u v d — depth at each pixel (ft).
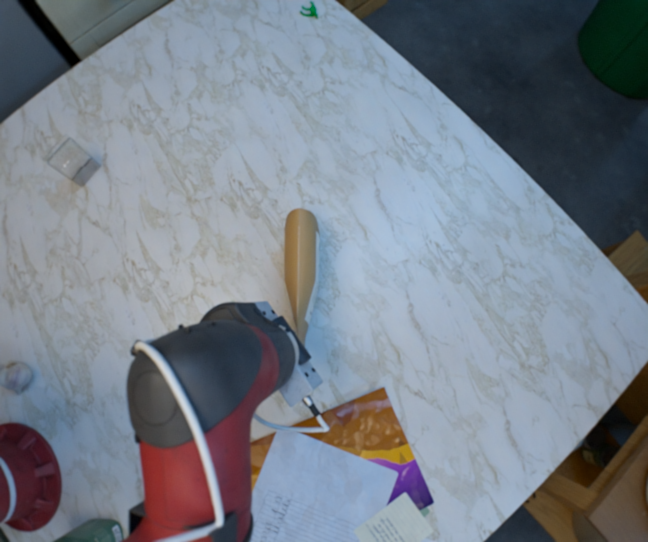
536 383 2.086
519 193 2.365
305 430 1.399
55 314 2.188
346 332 2.161
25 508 1.765
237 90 2.555
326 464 1.988
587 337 2.145
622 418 4.249
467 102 5.295
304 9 2.670
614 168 5.055
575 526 3.520
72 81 2.604
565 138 5.164
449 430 2.032
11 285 2.232
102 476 1.968
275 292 2.218
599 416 2.035
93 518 1.909
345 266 2.254
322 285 2.227
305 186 2.379
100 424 2.037
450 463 1.990
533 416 2.043
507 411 2.052
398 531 1.902
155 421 0.790
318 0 2.757
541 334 2.153
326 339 2.152
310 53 2.628
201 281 2.236
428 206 2.344
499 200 2.353
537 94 5.342
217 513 0.785
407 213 2.333
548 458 1.986
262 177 2.395
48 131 2.501
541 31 5.651
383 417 2.049
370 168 2.407
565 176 5.018
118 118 2.514
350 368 2.114
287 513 1.927
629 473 1.750
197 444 0.811
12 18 2.381
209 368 0.837
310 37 2.665
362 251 2.276
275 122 2.491
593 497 1.836
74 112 2.535
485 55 5.508
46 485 1.916
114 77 2.602
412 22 5.658
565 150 5.116
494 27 5.652
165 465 0.804
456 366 2.114
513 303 2.197
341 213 2.335
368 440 2.019
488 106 5.281
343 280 2.234
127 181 2.396
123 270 2.253
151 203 2.357
